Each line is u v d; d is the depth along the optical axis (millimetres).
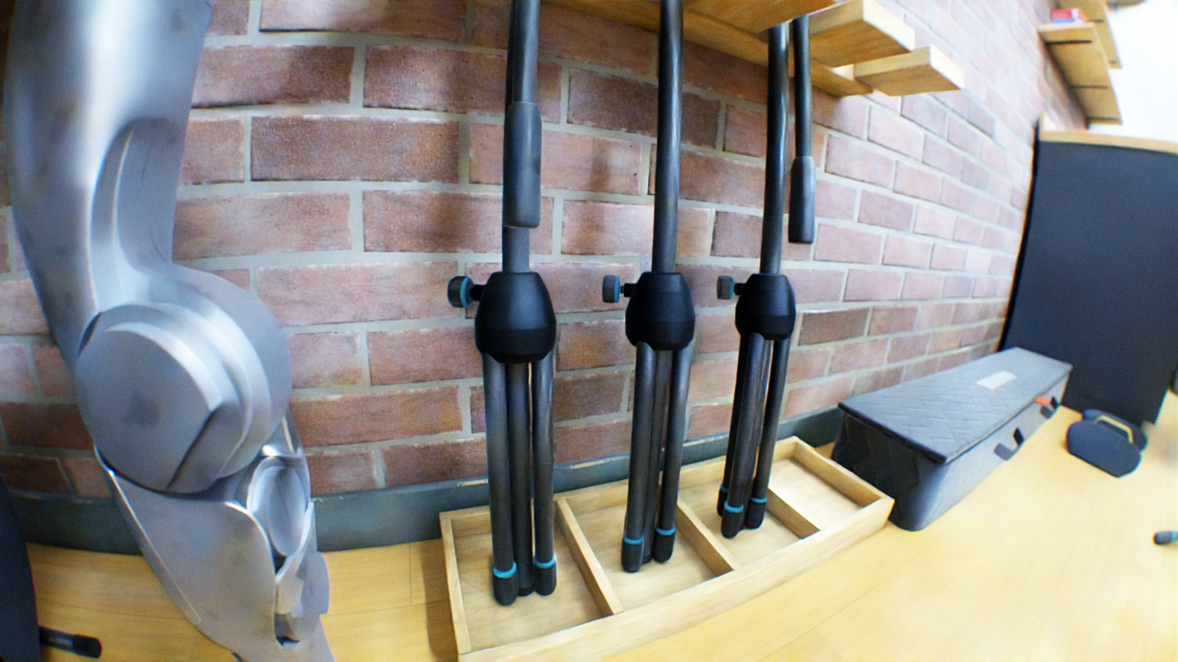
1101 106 1161
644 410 422
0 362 231
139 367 113
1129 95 1161
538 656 327
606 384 562
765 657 365
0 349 230
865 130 646
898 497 553
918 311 864
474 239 447
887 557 493
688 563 482
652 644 386
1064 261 957
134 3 89
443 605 411
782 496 561
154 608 290
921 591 425
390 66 365
